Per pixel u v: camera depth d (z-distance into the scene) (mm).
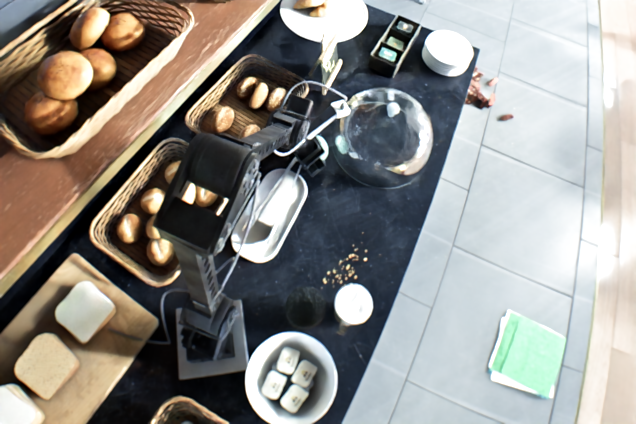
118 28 641
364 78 1316
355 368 725
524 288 1587
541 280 1610
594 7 3154
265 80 1275
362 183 1045
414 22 1452
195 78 641
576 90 2474
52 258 830
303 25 1339
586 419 1166
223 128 1113
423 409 1242
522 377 1294
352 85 1291
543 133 2218
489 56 2660
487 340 1429
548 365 1320
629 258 1663
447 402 1259
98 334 714
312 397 665
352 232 947
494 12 3011
